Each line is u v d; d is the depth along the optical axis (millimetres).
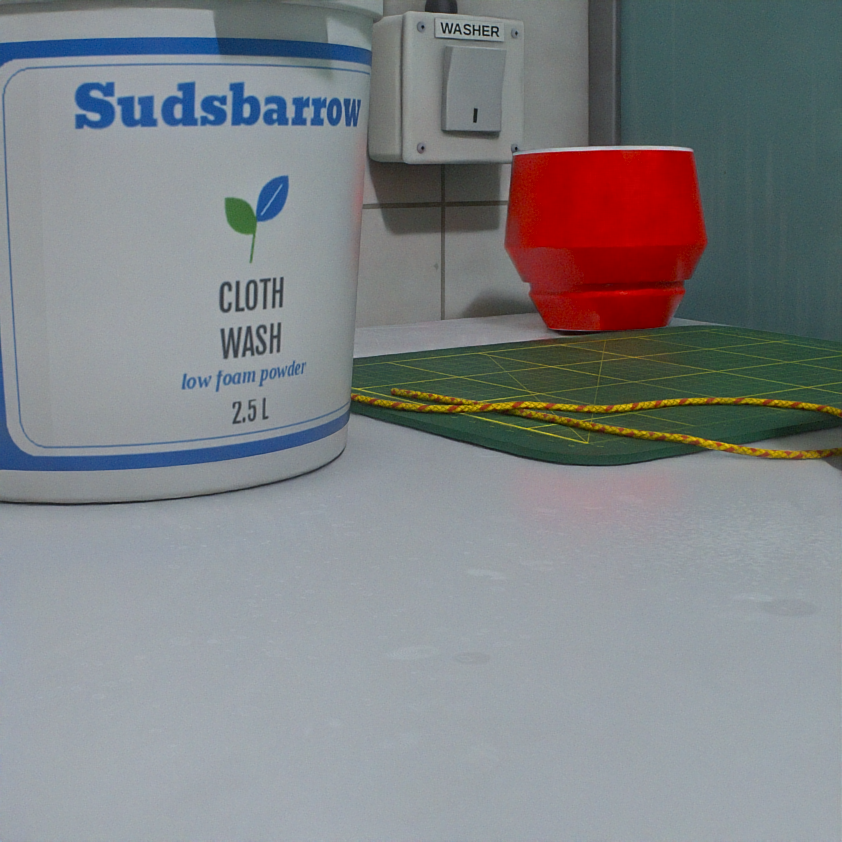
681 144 879
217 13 376
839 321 799
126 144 374
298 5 392
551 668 275
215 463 408
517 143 846
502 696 261
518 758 234
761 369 622
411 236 868
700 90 860
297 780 225
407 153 803
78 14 363
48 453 393
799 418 509
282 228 405
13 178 374
